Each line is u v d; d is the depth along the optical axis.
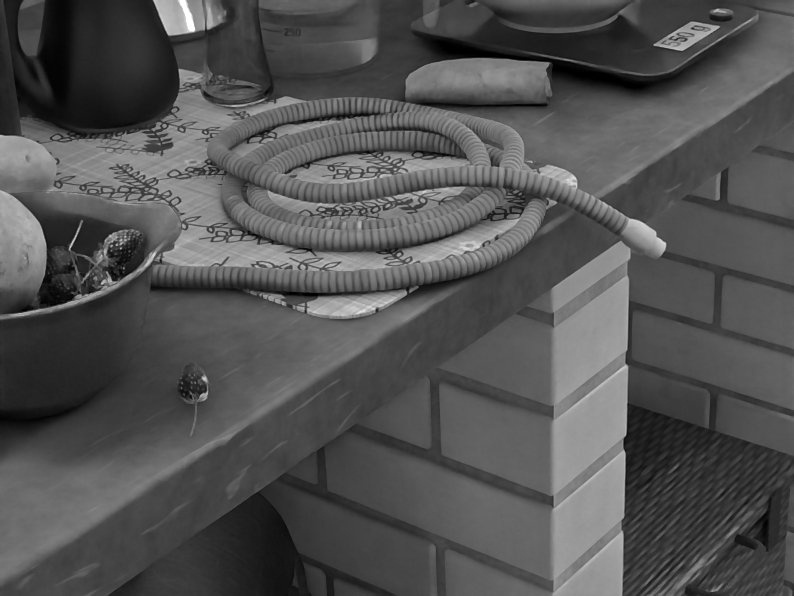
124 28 1.215
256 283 1.011
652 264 1.998
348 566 1.466
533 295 1.090
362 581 1.470
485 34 1.342
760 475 1.852
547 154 1.182
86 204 0.962
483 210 1.077
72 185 1.161
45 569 0.806
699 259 1.955
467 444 1.327
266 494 1.495
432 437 1.353
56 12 1.216
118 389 0.930
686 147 1.202
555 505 1.305
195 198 1.136
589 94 1.275
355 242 1.051
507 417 1.291
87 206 0.961
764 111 1.284
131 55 1.219
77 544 0.819
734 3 1.442
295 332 0.977
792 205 1.857
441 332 1.018
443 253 1.052
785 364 1.939
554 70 1.321
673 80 1.293
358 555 1.452
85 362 0.879
